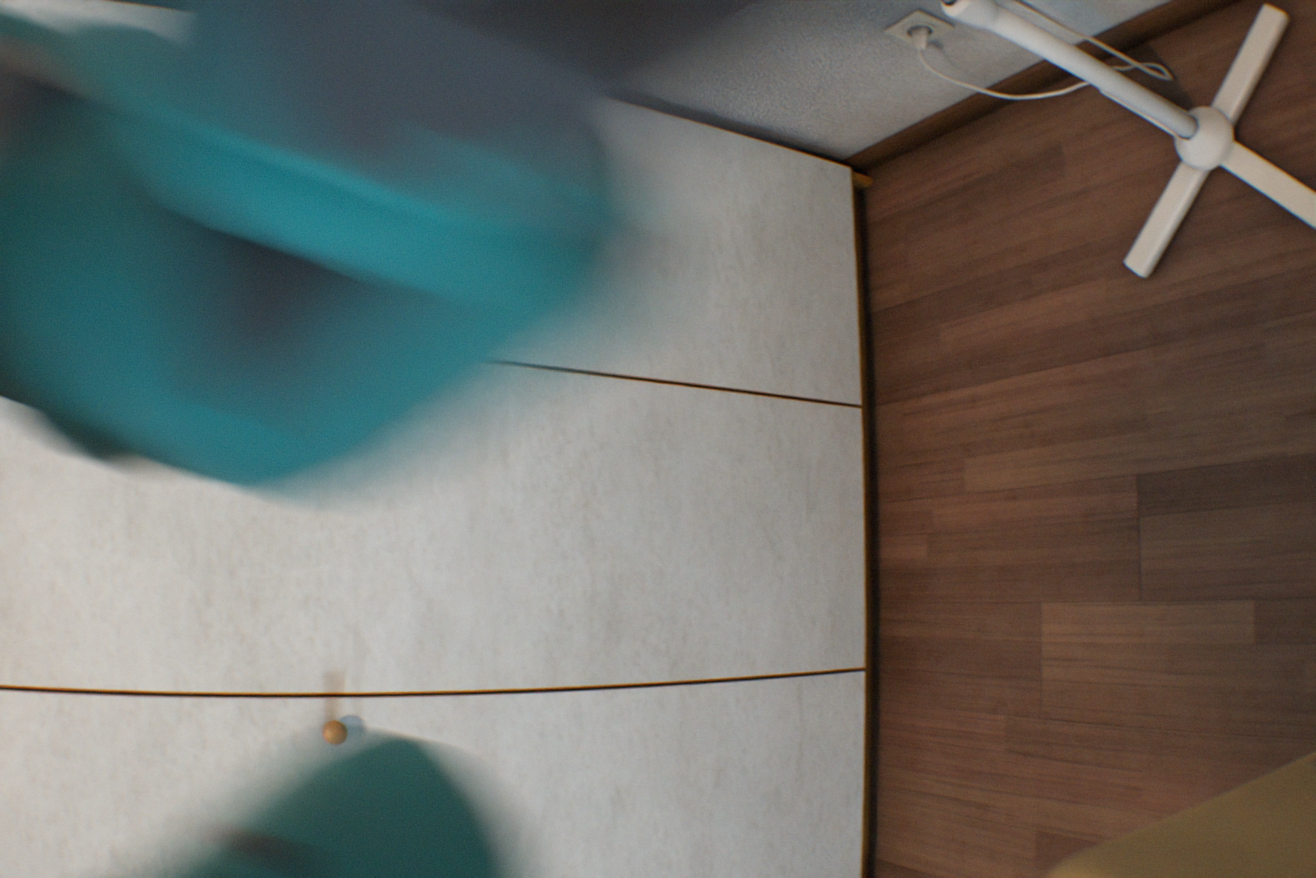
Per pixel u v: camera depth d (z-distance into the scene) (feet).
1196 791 3.992
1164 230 4.303
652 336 5.271
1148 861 0.828
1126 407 4.575
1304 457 3.698
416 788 0.231
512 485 4.761
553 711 4.726
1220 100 3.997
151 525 3.864
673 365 5.318
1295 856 0.832
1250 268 3.971
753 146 5.802
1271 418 3.856
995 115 5.422
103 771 3.611
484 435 4.716
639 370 5.205
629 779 4.891
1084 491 4.773
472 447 4.677
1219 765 3.907
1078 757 4.626
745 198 5.718
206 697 3.895
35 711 3.495
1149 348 4.468
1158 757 4.208
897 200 6.155
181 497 3.947
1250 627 3.865
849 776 5.627
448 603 4.523
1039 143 5.127
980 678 5.279
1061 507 4.897
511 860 0.237
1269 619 3.784
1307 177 3.691
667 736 5.034
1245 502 3.950
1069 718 4.710
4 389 0.170
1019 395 5.202
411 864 0.213
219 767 3.878
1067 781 4.665
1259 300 3.928
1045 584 4.946
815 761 5.509
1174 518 4.285
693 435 5.332
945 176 5.779
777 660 5.448
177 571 3.900
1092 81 3.591
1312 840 0.869
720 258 5.568
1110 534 4.609
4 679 3.443
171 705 3.810
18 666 3.484
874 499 6.185
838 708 5.637
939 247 5.805
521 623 4.699
